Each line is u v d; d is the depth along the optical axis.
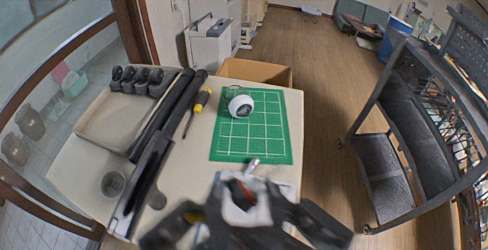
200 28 1.165
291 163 0.473
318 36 2.512
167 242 0.095
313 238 0.111
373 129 1.349
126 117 0.568
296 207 0.134
